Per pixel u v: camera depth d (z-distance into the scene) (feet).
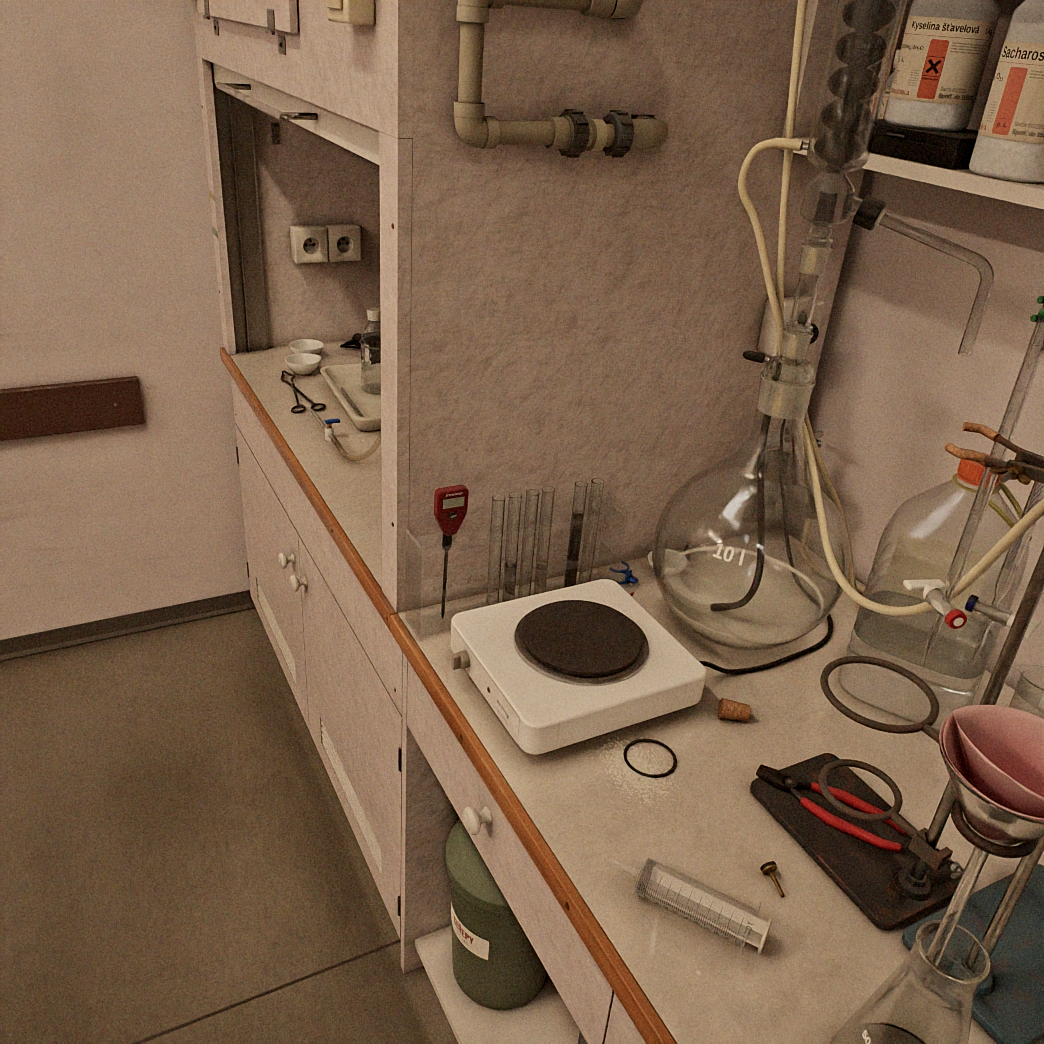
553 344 4.000
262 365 6.999
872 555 4.844
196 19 6.073
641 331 4.188
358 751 5.627
